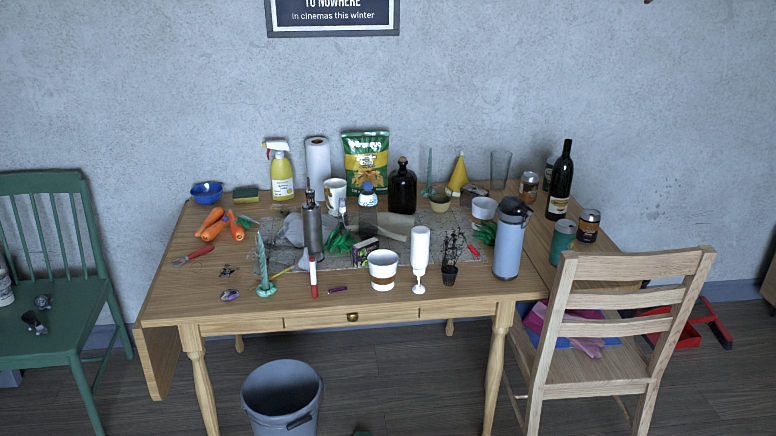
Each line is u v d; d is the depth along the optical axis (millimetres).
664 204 2500
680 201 2503
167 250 1875
